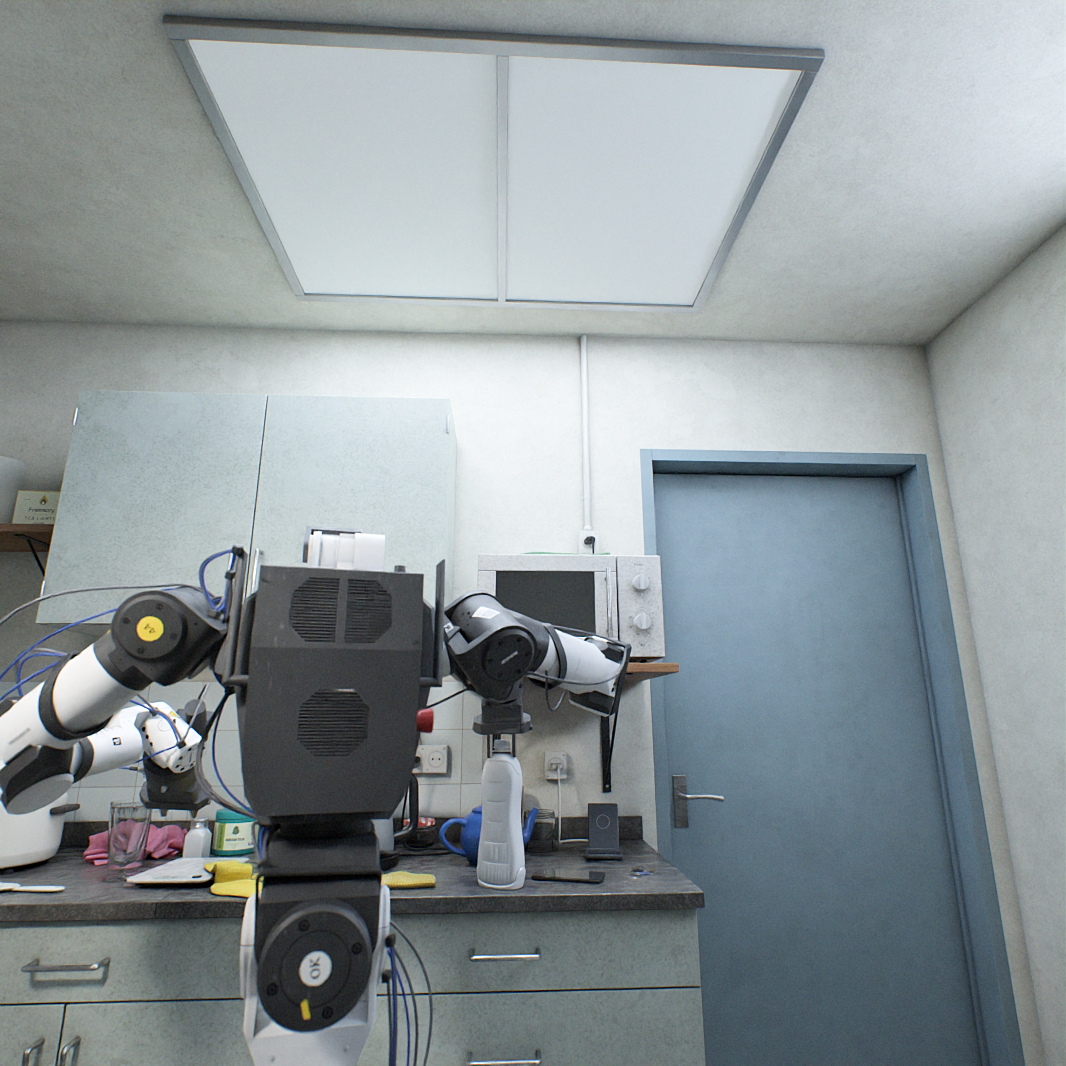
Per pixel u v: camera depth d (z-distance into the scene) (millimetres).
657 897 1315
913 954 1967
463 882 1402
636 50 1290
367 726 804
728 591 2218
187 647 854
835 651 2186
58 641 1951
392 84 1369
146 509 1740
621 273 1957
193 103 1423
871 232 1811
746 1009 1906
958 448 2192
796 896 1990
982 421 2083
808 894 1993
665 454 2210
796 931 1965
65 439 2109
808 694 2145
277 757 775
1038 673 1855
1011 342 1968
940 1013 1931
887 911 1993
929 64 1343
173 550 1716
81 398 1808
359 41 1271
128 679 884
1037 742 1856
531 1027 1263
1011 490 1961
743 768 2075
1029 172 1612
